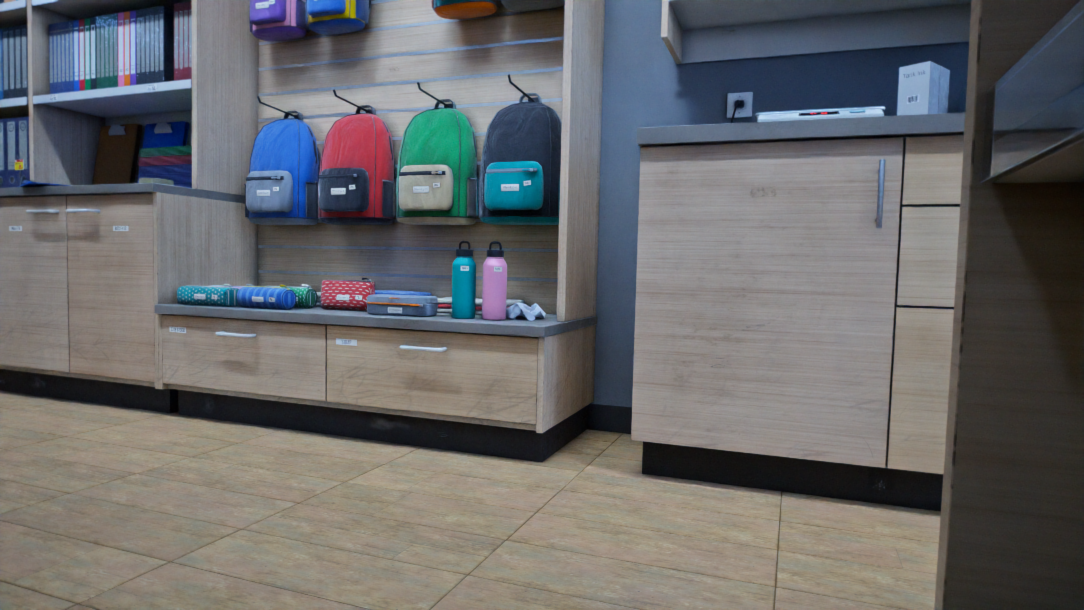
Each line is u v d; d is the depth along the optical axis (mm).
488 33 2310
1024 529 294
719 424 1662
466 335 1882
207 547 1266
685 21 2034
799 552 1312
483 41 2318
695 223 1658
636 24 2172
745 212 1615
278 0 2411
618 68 2200
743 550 1316
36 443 1940
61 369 2470
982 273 295
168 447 1937
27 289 2515
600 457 1952
